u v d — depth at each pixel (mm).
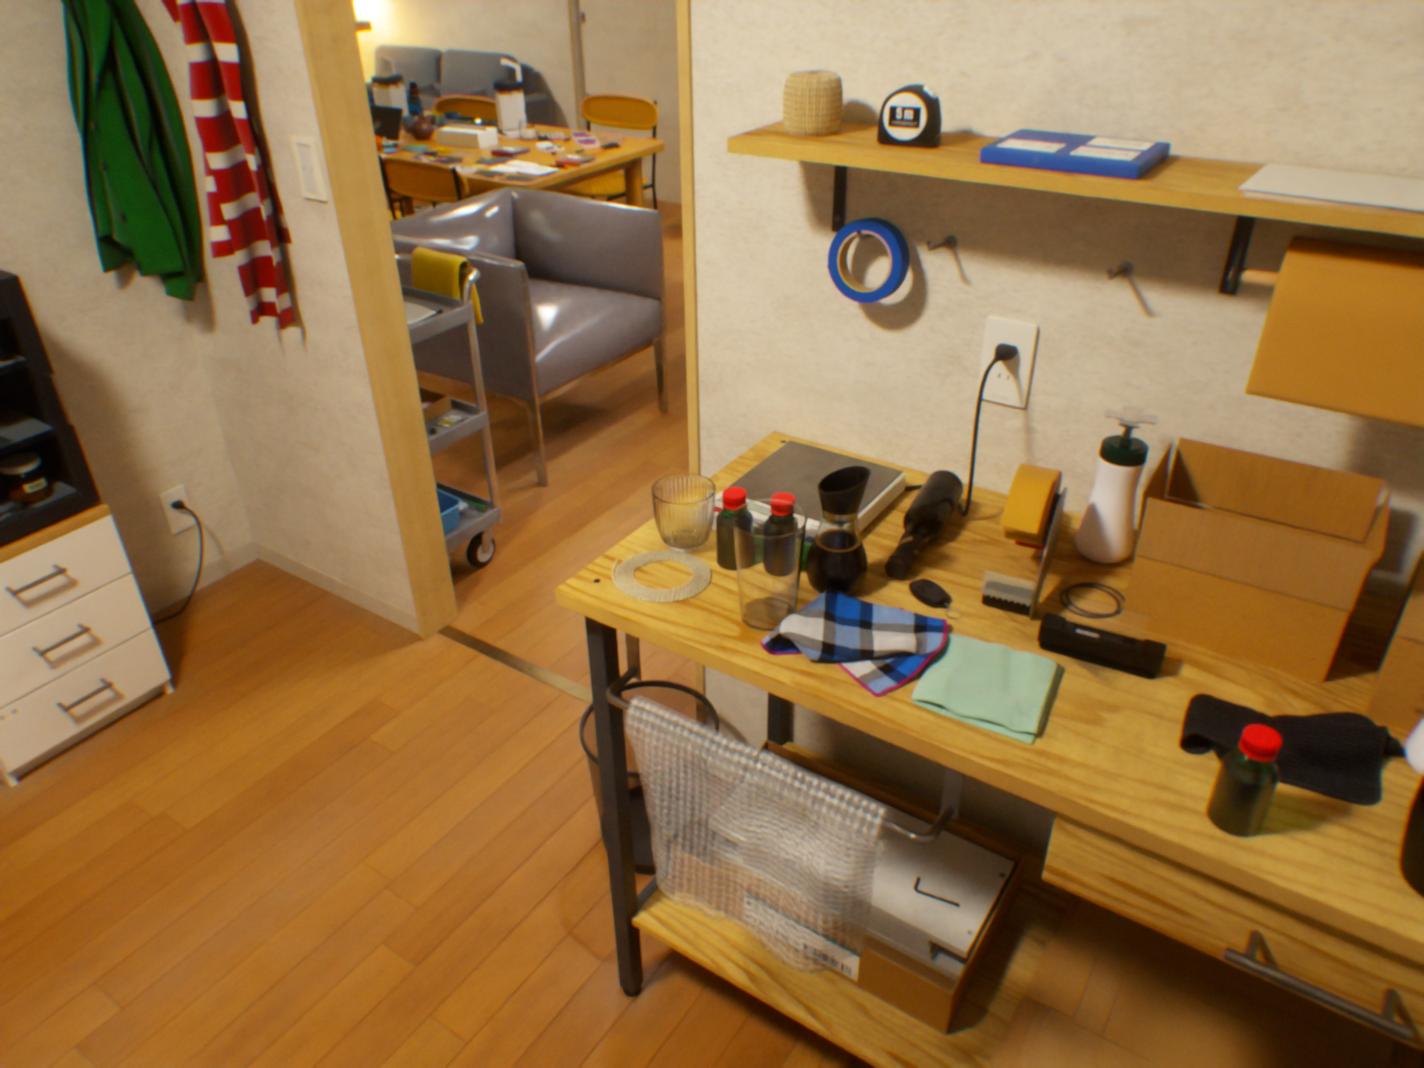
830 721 1955
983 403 1485
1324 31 1078
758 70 1453
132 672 2373
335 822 2133
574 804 2164
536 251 3584
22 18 2141
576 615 2732
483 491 3311
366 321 2216
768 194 1531
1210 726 1062
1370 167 1107
